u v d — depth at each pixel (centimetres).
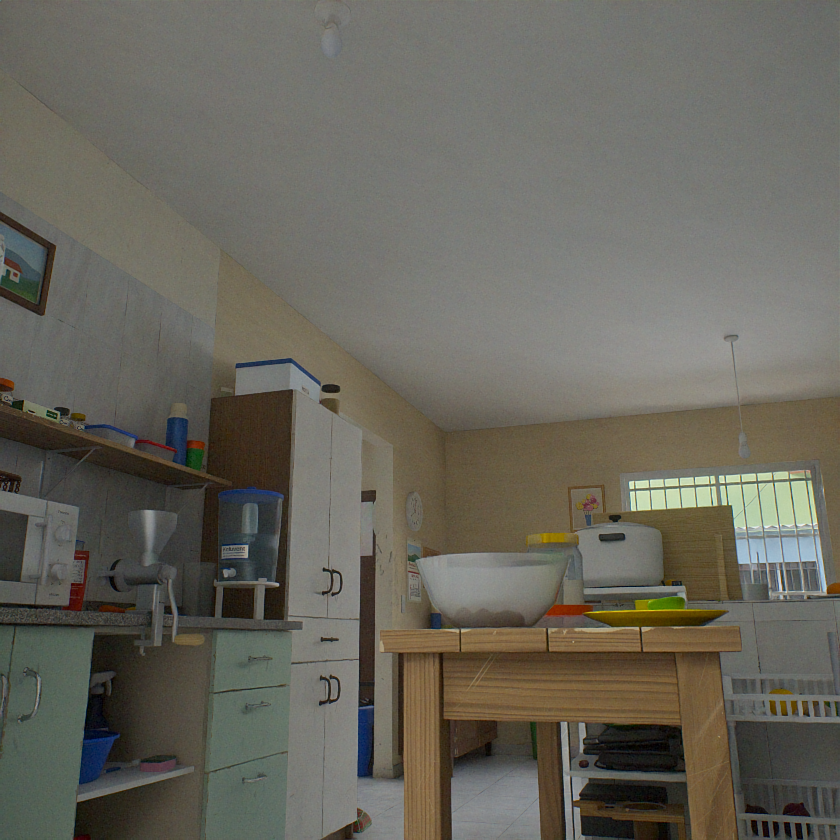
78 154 272.9
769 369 520.0
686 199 318.6
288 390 325.0
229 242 350.4
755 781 215.0
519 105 262.0
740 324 445.4
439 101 259.8
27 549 183.6
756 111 265.8
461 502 650.0
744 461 588.5
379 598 520.6
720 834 79.9
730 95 257.9
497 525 635.6
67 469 254.4
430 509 612.4
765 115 267.8
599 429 629.1
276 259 366.2
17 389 238.0
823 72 247.7
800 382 546.8
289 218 330.9
